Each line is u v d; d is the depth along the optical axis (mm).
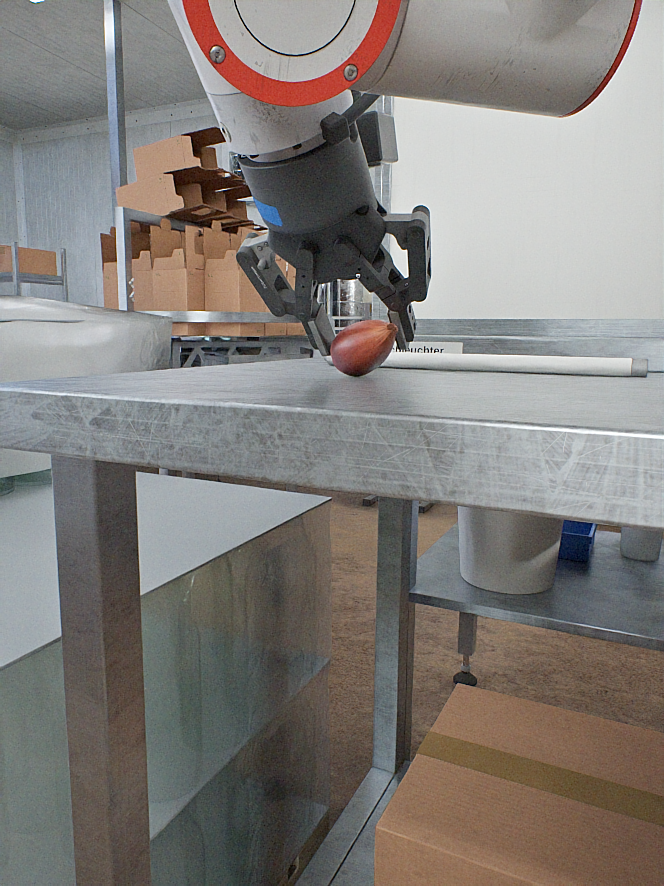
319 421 320
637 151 721
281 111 358
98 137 6871
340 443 316
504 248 796
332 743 1527
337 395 380
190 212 2696
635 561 1401
